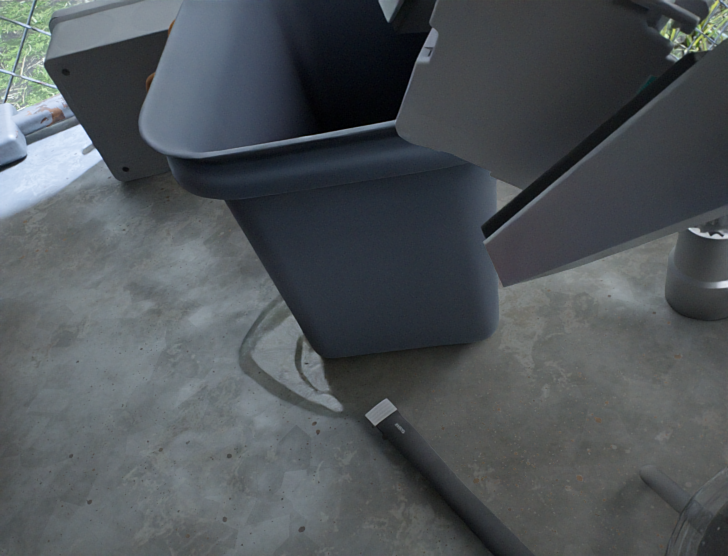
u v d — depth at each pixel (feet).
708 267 0.953
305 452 1.007
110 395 1.161
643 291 1.072
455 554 0.867
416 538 0.890
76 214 1.533
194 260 1.347
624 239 0.217
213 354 1.173
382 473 0.959
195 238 1.391
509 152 0.290
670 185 0.199
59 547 0.993
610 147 0.214
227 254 1.338
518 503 0.893
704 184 0.190
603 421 0.943
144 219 1.469
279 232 0.862
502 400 0.996
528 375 1.014
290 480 0.983
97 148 1.505
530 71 0.251
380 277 0.939
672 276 1.004
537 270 0.255
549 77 0.250
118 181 1.586
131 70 1.382
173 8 1.366
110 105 1.434
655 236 0.235
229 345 1.178
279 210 0.832
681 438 0.906
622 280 1.094
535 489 0.900
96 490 1.043
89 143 1.724
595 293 1.088
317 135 0.701
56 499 1.048
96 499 1.032
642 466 0.892
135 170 1.560
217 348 1.180
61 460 1.094
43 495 1.058
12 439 1.144
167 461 1.049
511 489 0.907
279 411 1.065
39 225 1.534
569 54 0.239
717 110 0.182
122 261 1.391
